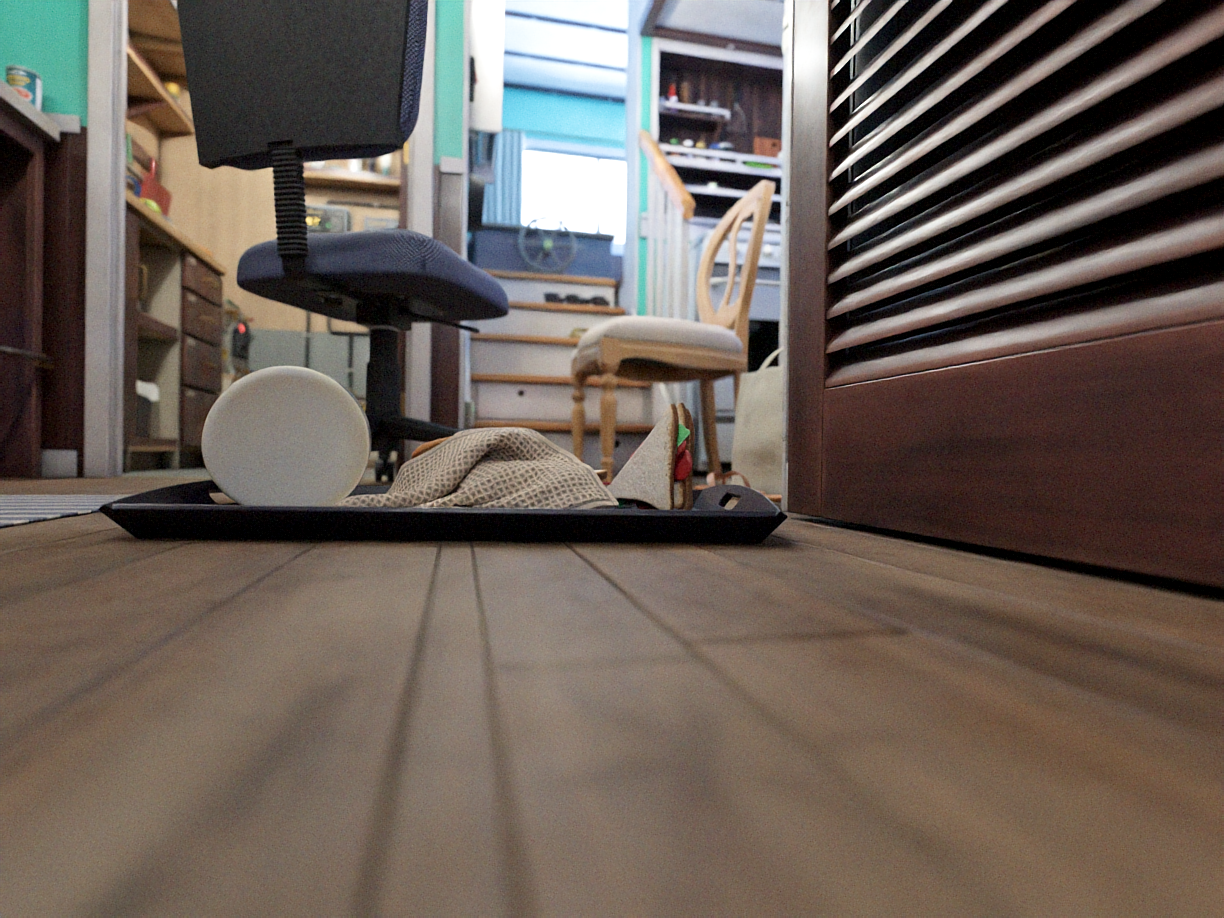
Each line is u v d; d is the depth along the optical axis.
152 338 2.527
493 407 2.552
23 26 1.741
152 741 0.178
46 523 0.689
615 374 2.245
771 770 0.167
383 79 1.130
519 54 4.849
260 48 1.151
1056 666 0.254
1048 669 0.251
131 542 0.558
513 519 0.581
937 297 0.631
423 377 1.960
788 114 0.985
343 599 0.352
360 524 0.580
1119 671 0.249
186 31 1.219
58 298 1.764
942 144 0.671
